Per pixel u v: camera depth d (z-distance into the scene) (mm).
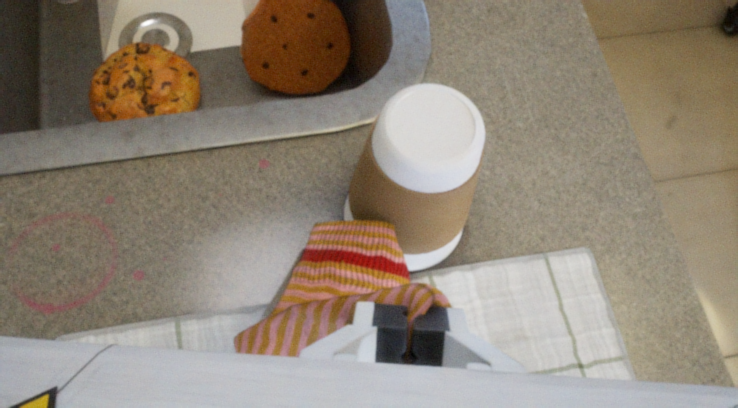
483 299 326
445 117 244
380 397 112
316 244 272
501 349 316
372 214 277
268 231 330
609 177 363
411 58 379
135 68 503
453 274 329
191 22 554
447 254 318
